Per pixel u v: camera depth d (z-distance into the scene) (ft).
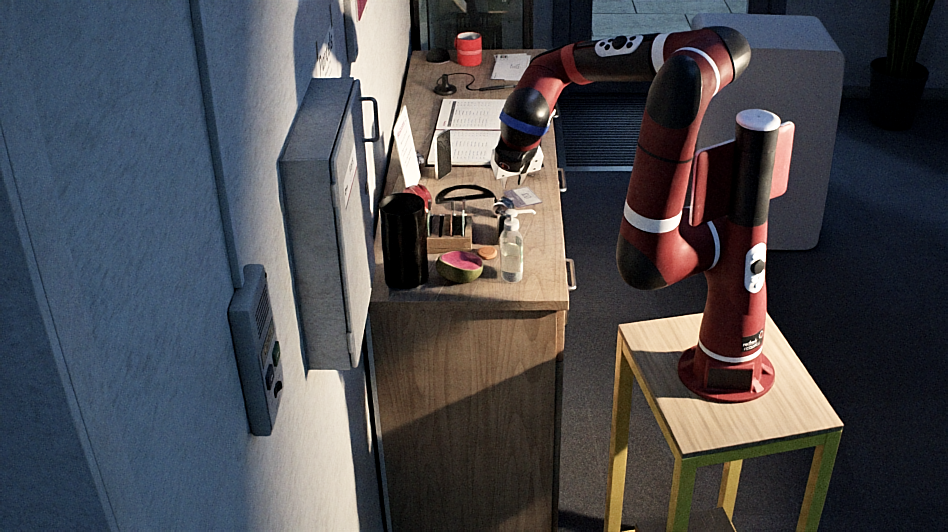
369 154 8.738
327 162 5.263
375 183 9.130
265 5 4.922
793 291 13.243
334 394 6.907
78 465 2.675
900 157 16.306
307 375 5.990
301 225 5.462
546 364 8.256
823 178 13.380
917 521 9.882
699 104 6.000
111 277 2.982
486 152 9.818
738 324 7.104
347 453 7.409
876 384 11.663
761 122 6.404
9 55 2.221
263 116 4.924
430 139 10.149
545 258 8.370
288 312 5.493
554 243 8.552
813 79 12.643
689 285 13.399
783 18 13.347
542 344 8.151
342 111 5.730
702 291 13.282
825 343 12.327
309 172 5.294
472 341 8.144
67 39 2.635
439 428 8.628
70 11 2.646
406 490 9.021
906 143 16.723
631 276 6.836
